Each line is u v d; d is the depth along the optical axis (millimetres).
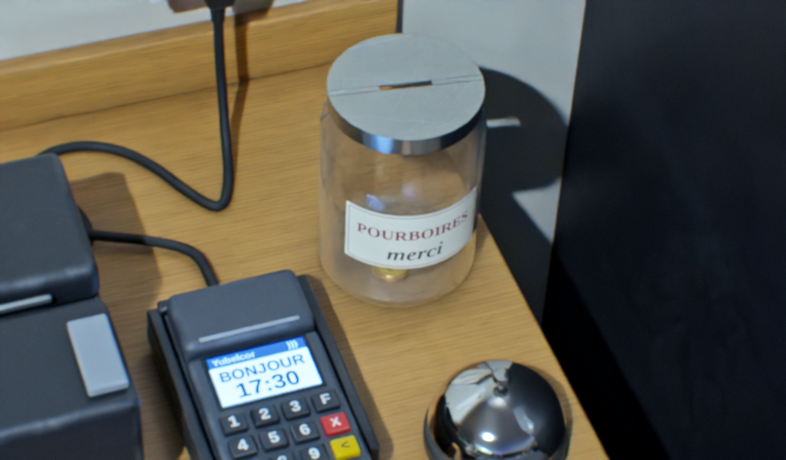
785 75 1230
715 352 1419
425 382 1252
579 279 1648
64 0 1351
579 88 1558
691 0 1333
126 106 1411
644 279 1515
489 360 1213
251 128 1401
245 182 1365
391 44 1247
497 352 1271
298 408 1170
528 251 1692
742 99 1293
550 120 1590
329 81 1222
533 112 1578
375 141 1196
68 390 1086
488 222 1650
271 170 1373
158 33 1388
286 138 1395
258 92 1426
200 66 1409
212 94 1423
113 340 1101
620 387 1612
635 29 1431
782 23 1219
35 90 1375
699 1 1322
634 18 1429
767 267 1311
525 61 1536
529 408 1183
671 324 1484
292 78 1437
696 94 1357
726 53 1301
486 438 1175
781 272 1293
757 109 1276
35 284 1126
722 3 1291
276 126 1403
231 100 1419
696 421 1478
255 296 1223
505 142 1591
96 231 1310
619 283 1565
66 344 1108
